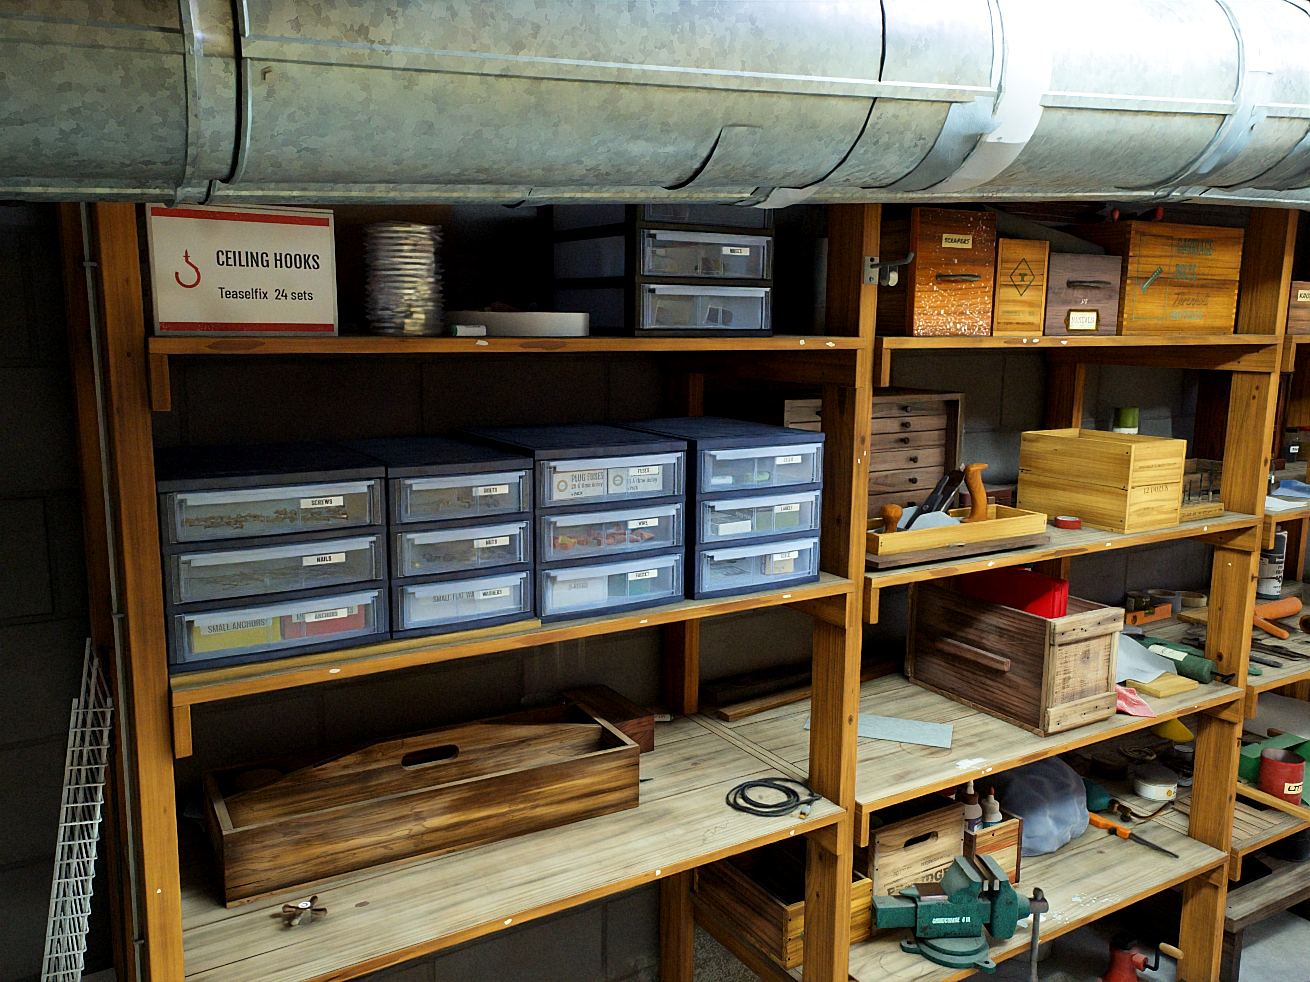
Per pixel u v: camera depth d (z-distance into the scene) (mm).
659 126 709
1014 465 2950
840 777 1909
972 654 2363
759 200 1208
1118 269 2122
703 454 1659
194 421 1815
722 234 1620
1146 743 3297
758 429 1809
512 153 680
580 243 1741
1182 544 3436
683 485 1652
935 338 1849
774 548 1742
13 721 1740
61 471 1722
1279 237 2415
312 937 1501
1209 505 2455
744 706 2344
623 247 1627
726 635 2498
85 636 1776
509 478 1473
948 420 2314
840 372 1796
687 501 1686
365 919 1545
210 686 1290
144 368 1216
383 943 1488
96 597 1686
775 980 2192
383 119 620
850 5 749
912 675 2554
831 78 750
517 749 1895
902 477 2270
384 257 1396
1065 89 867
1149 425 3248
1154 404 3247
